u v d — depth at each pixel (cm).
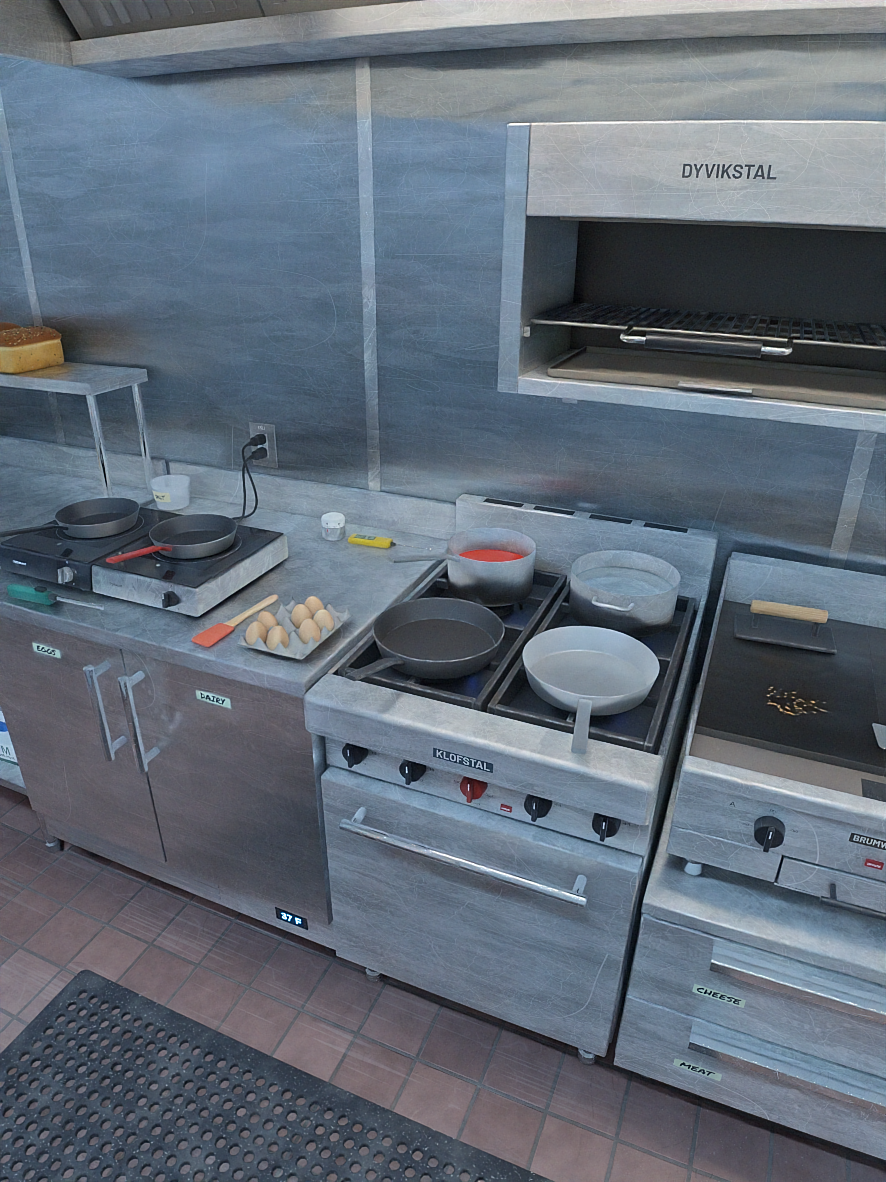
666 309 158.2
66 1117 155.6
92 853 219.7
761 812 120.9
